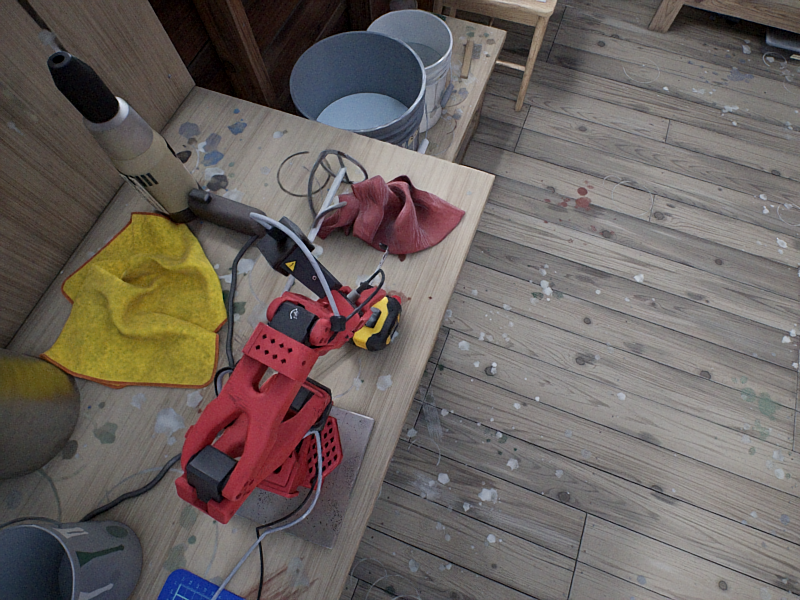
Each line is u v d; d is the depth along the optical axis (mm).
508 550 1288
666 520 1312
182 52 822
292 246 396
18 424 470
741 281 1589
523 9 1472
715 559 1274
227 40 860
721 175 1756
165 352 579
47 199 573
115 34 583
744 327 1527
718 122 1854
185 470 324
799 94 1909
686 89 1921
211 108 735
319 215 596
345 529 507
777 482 1345
